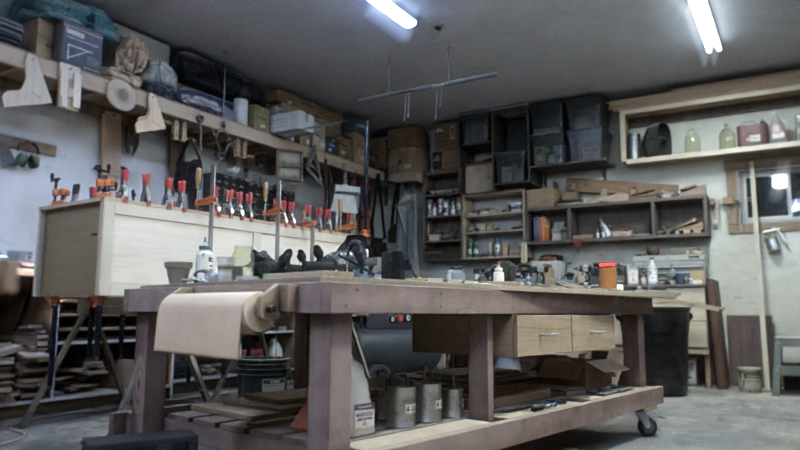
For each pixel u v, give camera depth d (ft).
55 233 11.153
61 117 16.244
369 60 19.030
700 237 20.270
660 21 16.378
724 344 19.146
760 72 19.802
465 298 7.622
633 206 21.633
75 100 14.275
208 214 11.837
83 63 14.674
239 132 18.647
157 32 17.194
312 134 21.585
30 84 13.517
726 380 18.508
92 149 16.910
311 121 19.785
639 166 21.785
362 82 20.861
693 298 18.856
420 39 17.542
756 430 11.934
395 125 25.659
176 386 16.489
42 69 13.823
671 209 21.120
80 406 14.063
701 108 20.868
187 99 17.198
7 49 13.227
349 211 22.755
